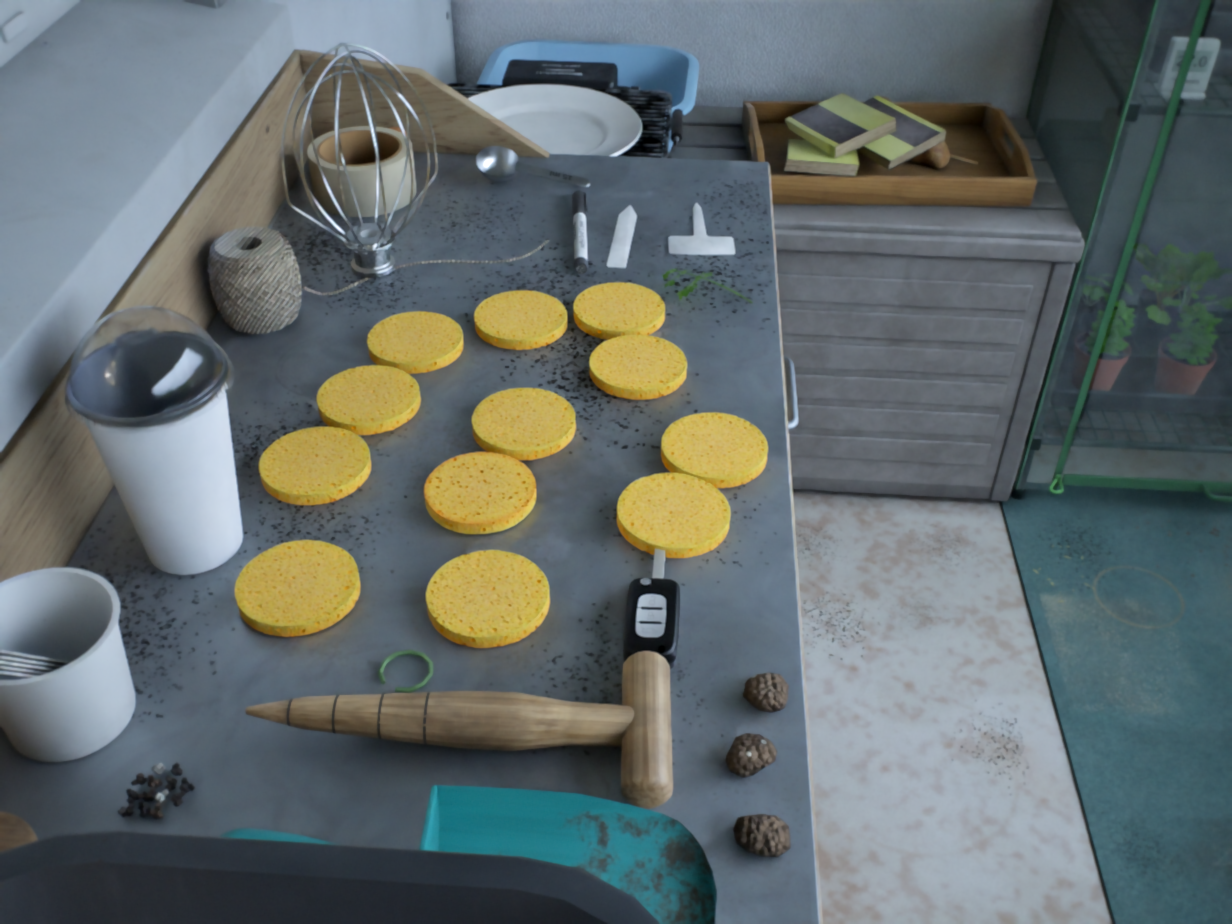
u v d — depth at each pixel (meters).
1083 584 2.001
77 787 0.657
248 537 0.811
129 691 0.686
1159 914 1.545
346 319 1.018
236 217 1.058
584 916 0.452
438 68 2.060
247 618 0.745
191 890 0.468
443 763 0.672
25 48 0.960
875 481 2.140
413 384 0.929
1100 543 2.079
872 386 2.010
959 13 2.098
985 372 1.978
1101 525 2.114
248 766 0.669
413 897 0.462
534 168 1.204
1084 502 2.161
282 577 0.767
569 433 0.887
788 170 1.857
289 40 1.137
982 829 1.644
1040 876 1.590
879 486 2.147
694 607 0.766
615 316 1.005
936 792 1.689
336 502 0.839
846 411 2.045
